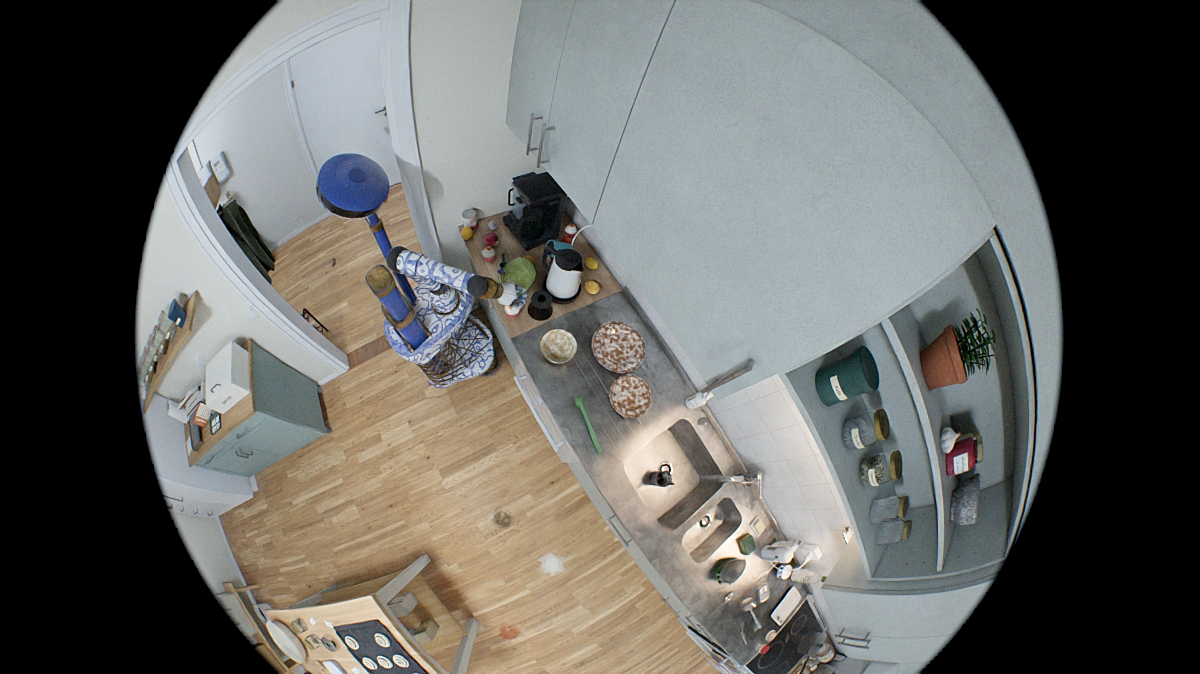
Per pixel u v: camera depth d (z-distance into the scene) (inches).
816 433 18.90
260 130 26.02
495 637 44.16
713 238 19.23
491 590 51.55
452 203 47.77
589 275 55.88
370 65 44.08
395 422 64.07
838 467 17.92
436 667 18.60
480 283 33.93
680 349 49.26
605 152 24.16
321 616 13.65
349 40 28.38
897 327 11.82
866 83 5.30
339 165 20.90
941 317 12.25
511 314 46.61
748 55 9.47
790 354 17.33
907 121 4.65
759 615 32.59
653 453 51.50
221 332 20.66
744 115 12.37
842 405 20.99
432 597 39.58
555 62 22.20
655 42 13.23
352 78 43.34
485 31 21.49
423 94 25.70
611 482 40.56
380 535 49.00
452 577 50.32
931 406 10.42
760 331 18.99
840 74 6.16
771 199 14.05
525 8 19.41
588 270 56.36
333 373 60.80
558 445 48.34
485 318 84.05
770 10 6.11
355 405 61.76
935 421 10.05
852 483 17.59
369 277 32.00
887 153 6.70
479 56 25.03
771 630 30.35
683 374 50.44
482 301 74.12
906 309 14.35
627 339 51.64
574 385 45.84
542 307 46.43
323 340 52.86
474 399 73.33
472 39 21.77
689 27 10.62
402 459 60.61
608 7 13.22
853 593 13.58
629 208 25.33
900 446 18.25
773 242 15.31
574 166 29.27
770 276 16.55
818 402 20.17
